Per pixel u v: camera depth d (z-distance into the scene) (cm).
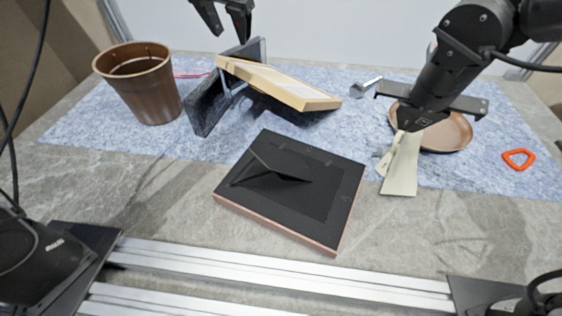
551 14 16.9
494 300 33.5
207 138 59.0
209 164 54.0
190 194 48.9
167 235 43.4
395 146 54.5
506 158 55.3
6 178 50.7
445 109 33.8
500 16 18.8
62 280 33.7
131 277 38.9
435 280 39.3
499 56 19.6
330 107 60.9
